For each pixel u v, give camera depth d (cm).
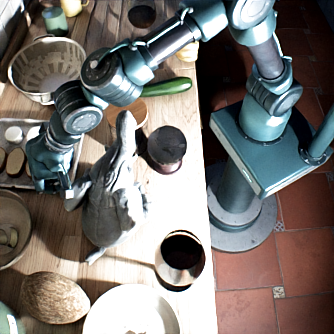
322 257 151.8
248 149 104.3
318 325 130.3
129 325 61.1
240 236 155.4
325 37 265.7
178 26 57.5
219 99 219.6
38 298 57.2
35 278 60.1
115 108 83.2
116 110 82.7
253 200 158.8
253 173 98.9
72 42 105.4
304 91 225.8
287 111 100.1
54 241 73.8
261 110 100.5
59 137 58.7
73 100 56.2
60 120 60.1
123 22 129.3
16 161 85.1
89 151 90.9
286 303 137.6
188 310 64.8
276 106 91.9
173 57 116.8
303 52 252.7
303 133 108.7
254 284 143.8
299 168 99.9
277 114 96.5
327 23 278.5
